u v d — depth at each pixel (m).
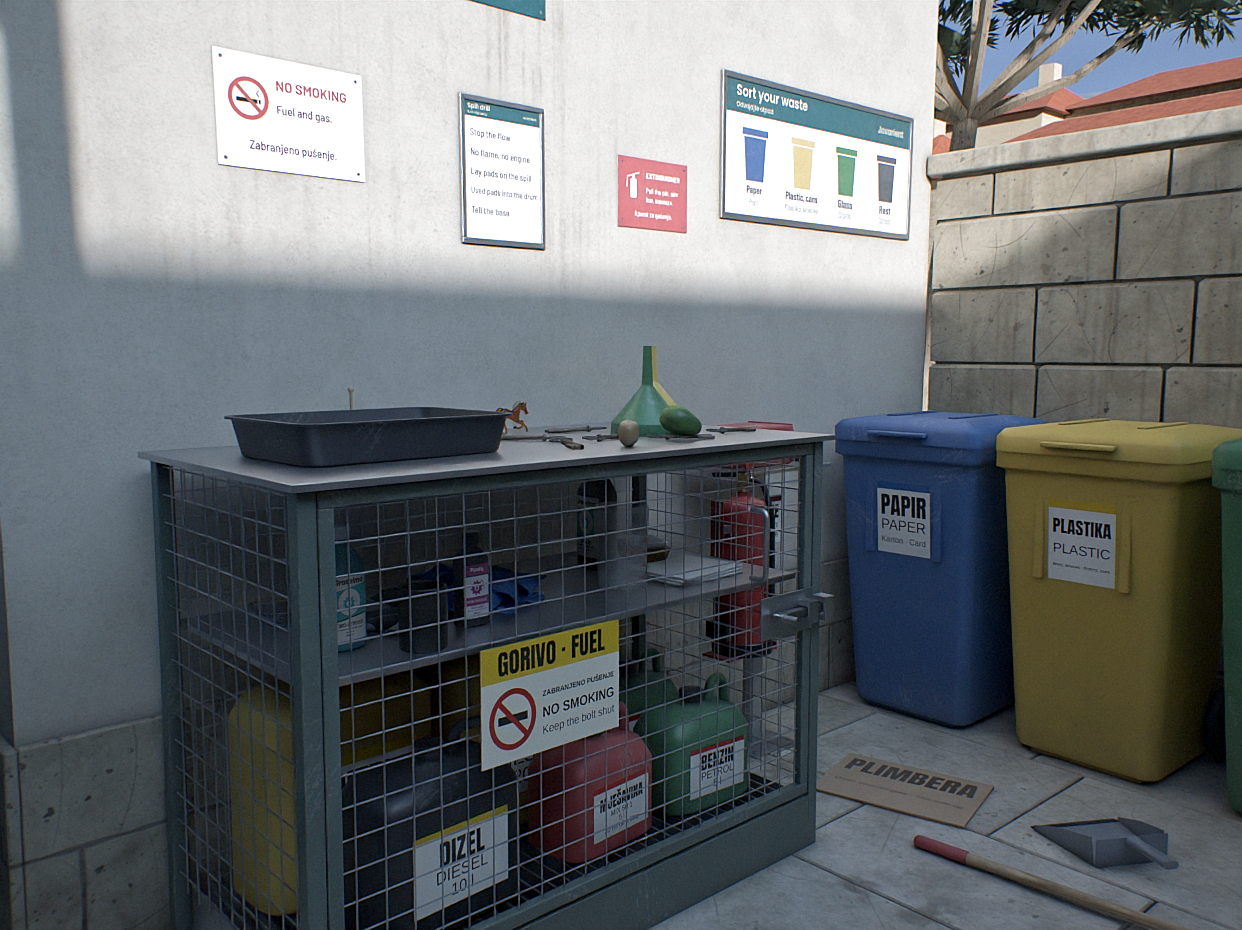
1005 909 2.089
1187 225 2.994
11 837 1.816
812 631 2.284
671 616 2.873
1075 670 2.741
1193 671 2.714
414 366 2.287
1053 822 2.467
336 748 1.525
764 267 3.045
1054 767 2.786
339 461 1.637
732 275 2.955
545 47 2.453
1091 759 2.747
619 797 1.942
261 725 1.793
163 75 1.895
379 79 2.176
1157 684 2.598
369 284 2.198
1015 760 2.830
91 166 1.828
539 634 1.778
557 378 2.559
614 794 2.032
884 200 3.406
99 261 1.848
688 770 2.065
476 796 1.789
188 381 1.966
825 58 3.149
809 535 2.248
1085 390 3.236
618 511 2.735
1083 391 3.240
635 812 2.084
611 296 2.655
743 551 2.507
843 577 3.405
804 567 2.246
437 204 2.292
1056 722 2.803
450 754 1.849
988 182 3.426
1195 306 3.010
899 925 2.028
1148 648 2.592
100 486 1.879
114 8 1.834
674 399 2.840
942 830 2.421
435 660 1.681
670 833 2.172
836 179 3.227
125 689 1.939
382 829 1.684
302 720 1.488
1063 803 2.570
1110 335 3.172
